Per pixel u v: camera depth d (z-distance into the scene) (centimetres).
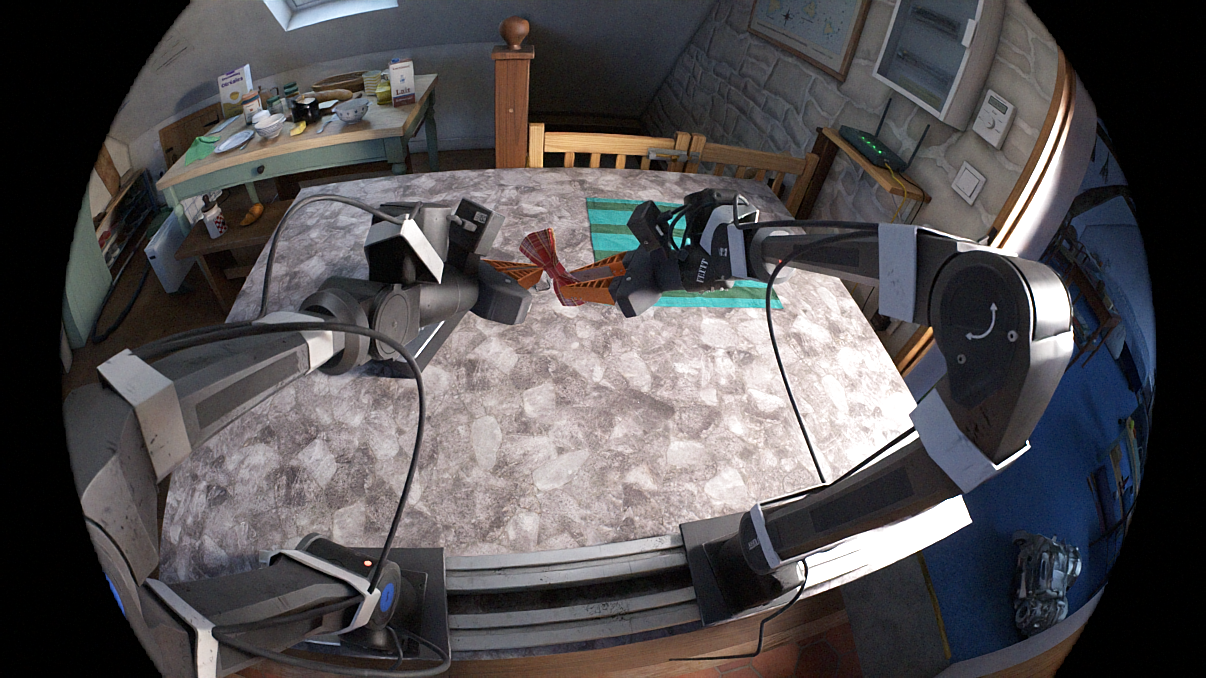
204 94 169.7
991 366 14.0
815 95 126.7
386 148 135.0
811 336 79.0
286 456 50.5
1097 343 276.6
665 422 63.1
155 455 9.6
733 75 181.5
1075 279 200.2
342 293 24.0
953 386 16.2
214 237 126.7
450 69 226.6
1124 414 209.0
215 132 132.9
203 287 167.1
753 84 165.6
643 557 47.0
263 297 20.2
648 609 43.1
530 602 44.9
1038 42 35.2
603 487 55.6
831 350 77.3
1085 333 221.9
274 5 127.7
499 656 40.3
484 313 41.4
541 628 40.4
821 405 68.5
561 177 104.8
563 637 39.5
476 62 226.8
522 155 111.8
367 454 53.4
